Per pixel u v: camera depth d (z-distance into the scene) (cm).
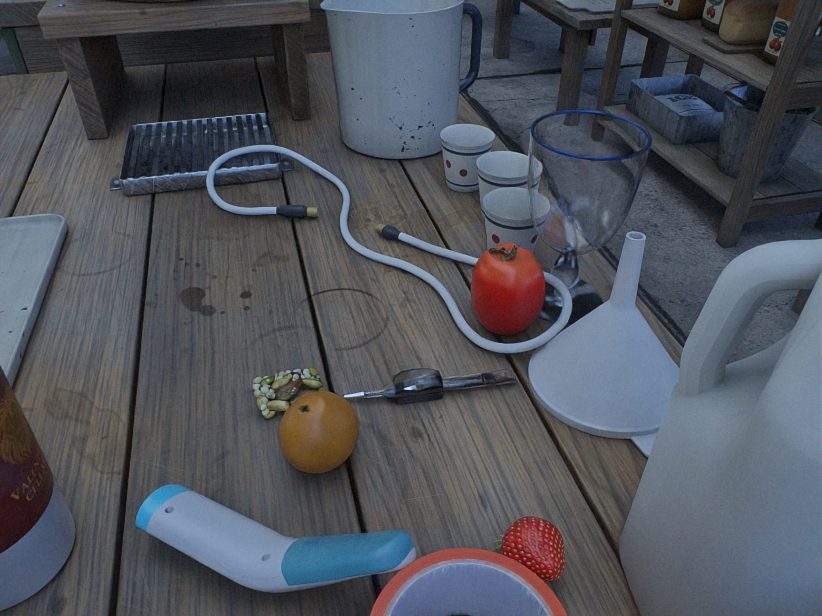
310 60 106.6
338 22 69.4
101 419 45.6
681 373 29.5
